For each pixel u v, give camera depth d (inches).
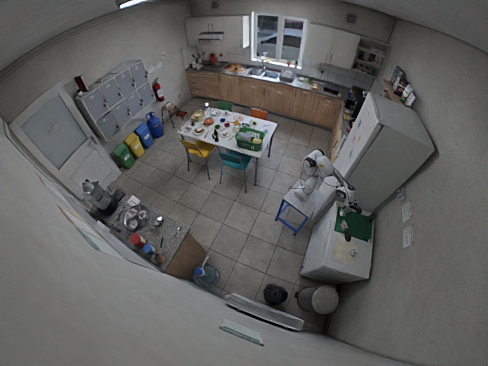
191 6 123.76
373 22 82.55
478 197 19.52
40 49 44.25
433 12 15.70
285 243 94.14
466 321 10.87
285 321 48.63
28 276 5.73
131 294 17.74
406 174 49.03
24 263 6.29
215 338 17.83
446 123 34.47
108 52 83.41
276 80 136.48
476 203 19.79
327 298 56.97
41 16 12.02
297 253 90.37
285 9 103.78
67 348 3.78
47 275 7.76
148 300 19.58
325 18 97.34
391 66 82.51
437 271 25.26
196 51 161.46
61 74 62.05
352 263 55.65
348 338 44.86
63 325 5.00
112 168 114.76
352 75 121.24
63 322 5.21
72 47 60.49
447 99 33.79
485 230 15.49
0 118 33.88
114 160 121.98
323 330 64.35
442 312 17.76
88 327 6.56
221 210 107.19
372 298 46.28
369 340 34.69
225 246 93.92
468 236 19.75
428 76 44.30
